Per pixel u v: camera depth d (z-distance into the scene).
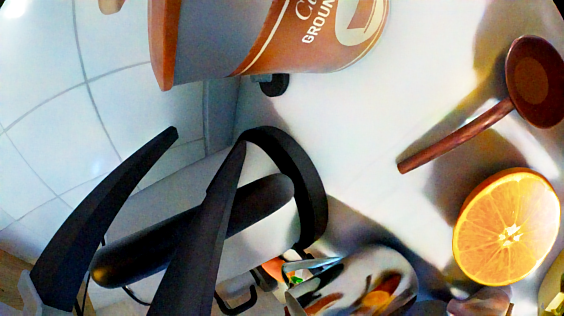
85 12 0.051
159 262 0.061
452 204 0.080
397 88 0.091
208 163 0.169
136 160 0.063
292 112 0.177
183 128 0.253
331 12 0.052
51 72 0.058
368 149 0.125
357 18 0.060
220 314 0.496
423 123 0.085
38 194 0.097
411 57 0.075
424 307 0.088
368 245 0.135
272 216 0.157
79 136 0.130
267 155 0.180
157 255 0.061
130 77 0.142
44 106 0.069
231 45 0.050
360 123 0.123
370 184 0.133
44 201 0.111
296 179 0.175
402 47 0.076
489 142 0.052
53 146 0.101
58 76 0.068
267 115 0.213
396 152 0.107
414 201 0.104
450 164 0.077
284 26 0.051
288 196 0.106
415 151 0.095
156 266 0.060
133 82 0.149
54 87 0.070
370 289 0.090
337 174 0.159
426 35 0.061
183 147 0.282
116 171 0.056
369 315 0.077
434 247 0.095
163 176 0.297
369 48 0.087
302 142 0.182
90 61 0.092
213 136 0.288
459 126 0.066
